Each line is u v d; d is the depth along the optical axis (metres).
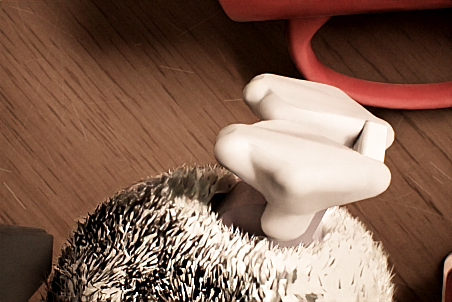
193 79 0.313
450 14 0.297
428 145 0.303
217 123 0.314
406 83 0.302
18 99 0.324
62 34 0.319
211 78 0.312
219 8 0.309
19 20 0.321
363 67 0.303
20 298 0.154
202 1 0.309
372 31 0.301
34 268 0.154
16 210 0.330
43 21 0.319
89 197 0.325
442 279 0.309
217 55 0.311
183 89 0.314
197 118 0.315
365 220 0.310
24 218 0.330
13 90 0.324
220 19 0.309
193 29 0.311
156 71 0.315
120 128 0.320
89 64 0.319
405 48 0.300
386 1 0.246
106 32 0.316
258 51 0.308
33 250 0.150
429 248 0.308
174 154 0.318
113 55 0.317
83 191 0.325
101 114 0.320
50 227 0.329
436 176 0.304
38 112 0.324
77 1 0.316
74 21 0.317
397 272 0.311
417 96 0.291
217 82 0.312
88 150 0.323
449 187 0.304
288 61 0.307
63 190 0.326
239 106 0.312
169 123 0.317
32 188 0.328
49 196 0.327
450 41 0.298
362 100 0.290
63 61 0.320
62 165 0.325
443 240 0.307
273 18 0.262
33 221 0.330
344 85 0.292
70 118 0.322
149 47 0.314
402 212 0.308
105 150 0.322
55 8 0.318
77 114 0.322
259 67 0.309
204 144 0.316
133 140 0.320
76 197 0.326
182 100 0.315
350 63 0.304
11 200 0.330
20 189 0.329
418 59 0.300
